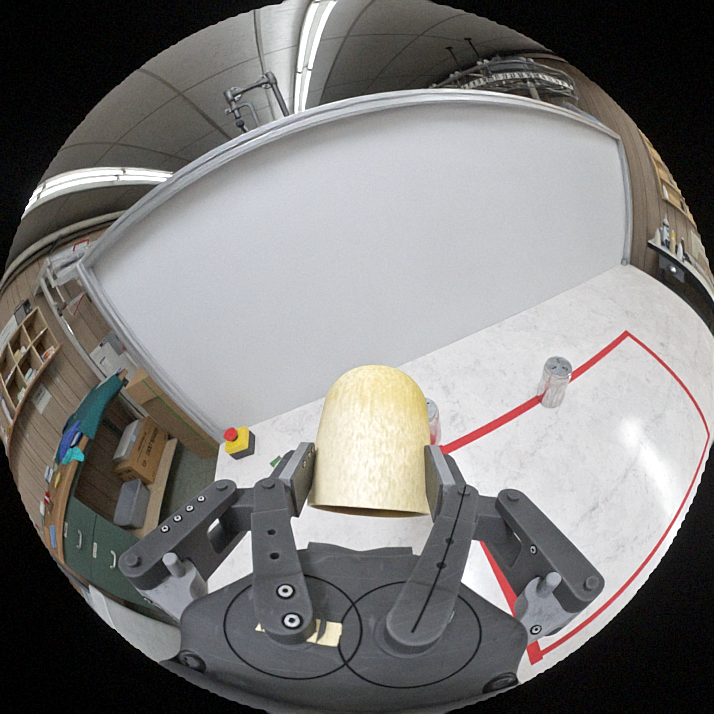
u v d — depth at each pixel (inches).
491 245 22.30
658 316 17.71
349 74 58.83
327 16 14.87
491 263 23.52
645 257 41.65
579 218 21.95
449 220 20.07
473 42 28.15
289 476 3.78
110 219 67.51
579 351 20.69
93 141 18.67
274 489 3.35
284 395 27.12
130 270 15.50
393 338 26.17
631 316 20.23
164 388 21.49
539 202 20.16
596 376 17.83
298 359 24.91
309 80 56.25
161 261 16.15
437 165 16.94
